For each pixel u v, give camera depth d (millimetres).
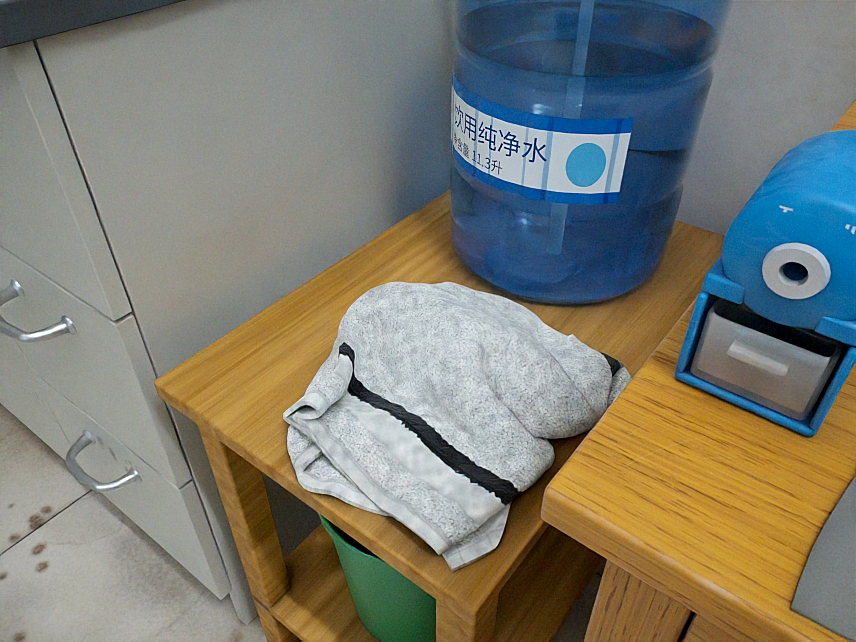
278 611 813
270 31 586
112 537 1049
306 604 820
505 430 486
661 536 267
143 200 552
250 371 601
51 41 453
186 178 576
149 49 507
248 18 564
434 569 454
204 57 546
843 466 292
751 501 279
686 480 287
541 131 554
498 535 466
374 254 741
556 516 288
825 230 255
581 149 555
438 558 460
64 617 954
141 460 761
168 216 577
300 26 609
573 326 645
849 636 235
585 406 515
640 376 335
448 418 514
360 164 747
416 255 739
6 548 1037
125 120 514
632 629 349
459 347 514
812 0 622
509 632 792
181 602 968
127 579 996
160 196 563
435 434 509
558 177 573
